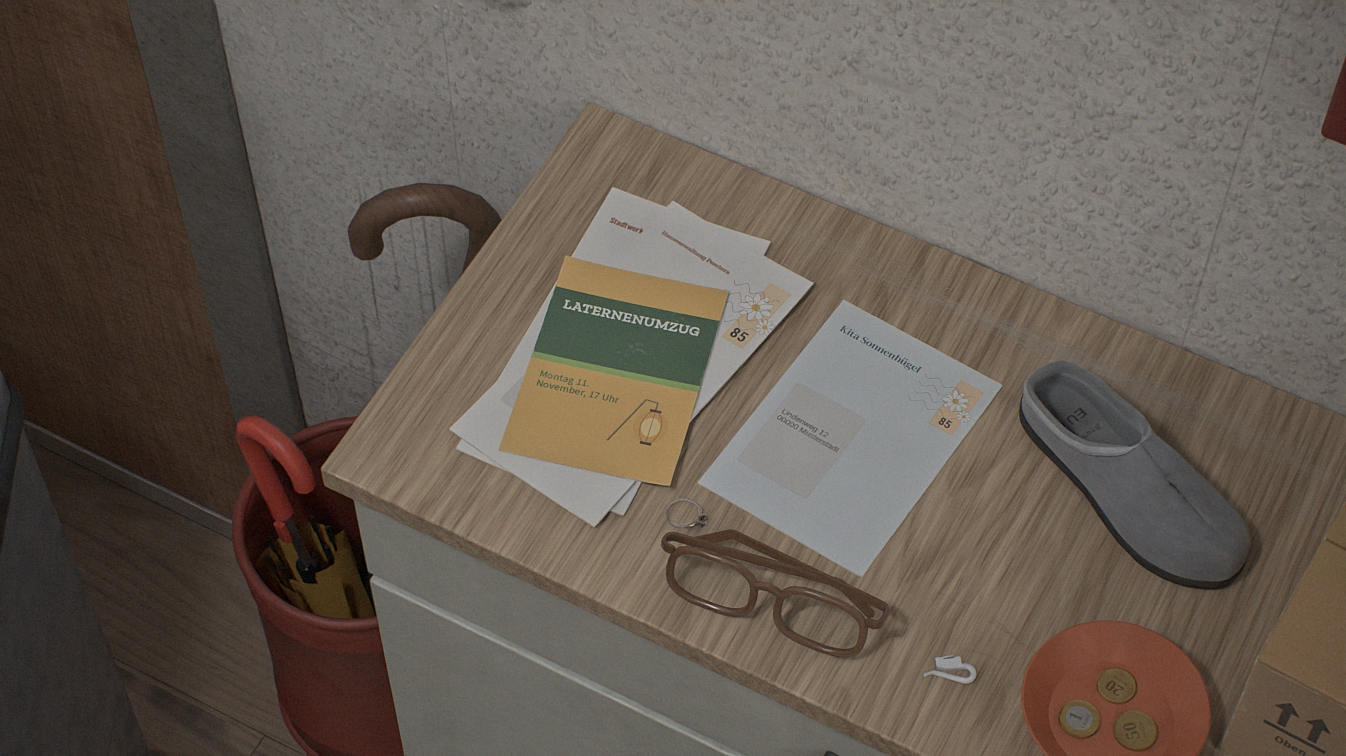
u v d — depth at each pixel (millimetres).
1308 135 1341
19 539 1885
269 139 1881
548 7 1586
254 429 1899
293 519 2110
